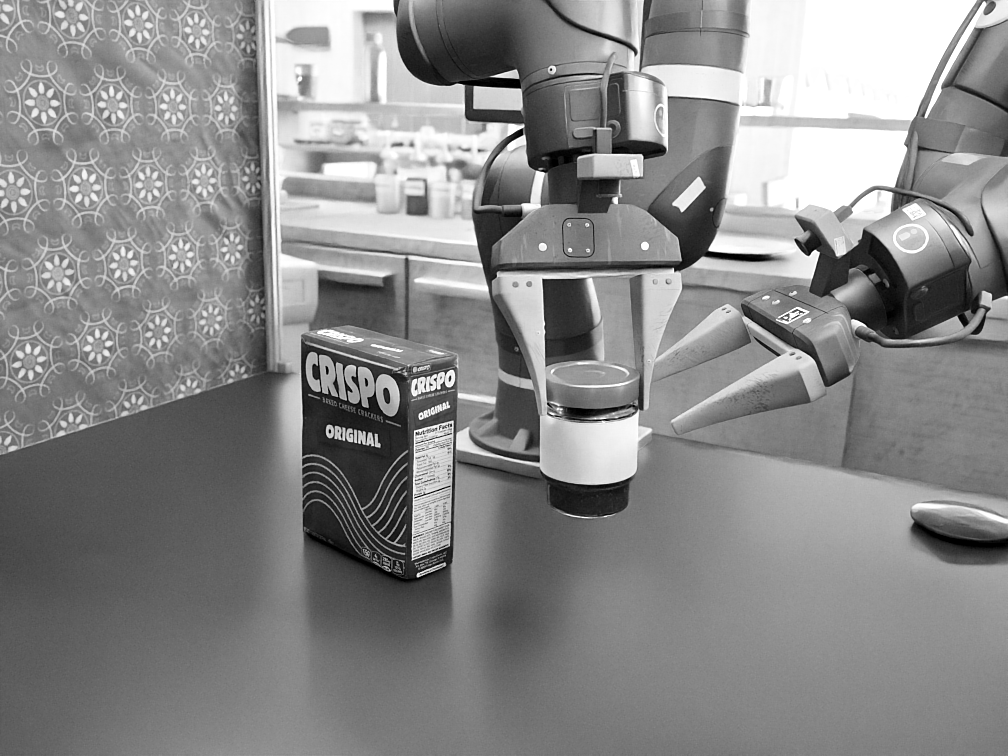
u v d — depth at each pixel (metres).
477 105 1.208
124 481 1.130
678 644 0.819
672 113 0.974
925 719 0.726
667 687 0.756
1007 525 1.058
